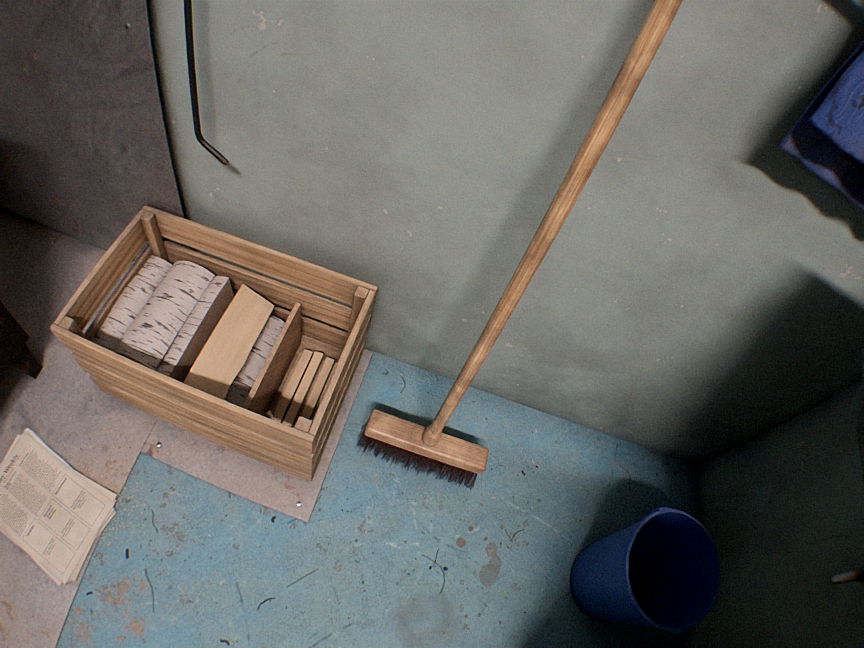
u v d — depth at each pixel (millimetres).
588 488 1073
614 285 748
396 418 947
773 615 715
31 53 576
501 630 871
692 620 720
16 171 863
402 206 738
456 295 881
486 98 551
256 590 814
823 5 317
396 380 1107
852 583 571
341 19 505
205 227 846
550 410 1135
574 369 969
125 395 845
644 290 736
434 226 756
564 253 725
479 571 927
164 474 878
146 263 901
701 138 502
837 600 585
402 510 959
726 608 850
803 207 518
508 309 640
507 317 654
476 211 707
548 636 881
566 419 1150
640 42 371
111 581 745
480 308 893
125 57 569
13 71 613
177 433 923
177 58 592
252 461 935
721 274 658
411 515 958
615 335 846
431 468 969
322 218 807
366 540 912
